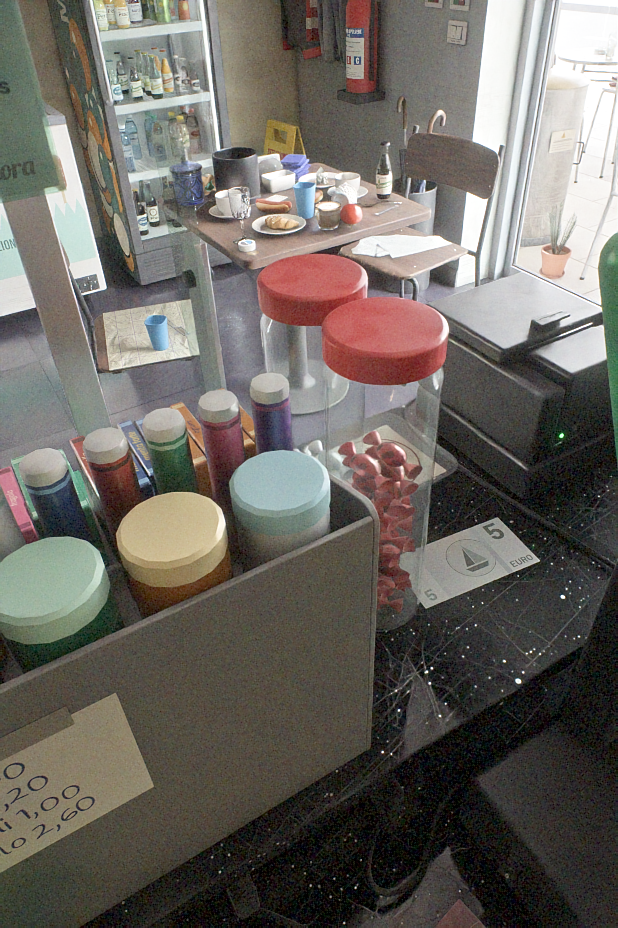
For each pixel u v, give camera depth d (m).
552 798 0.478
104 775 0.320
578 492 0.662
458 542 0.615
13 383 2.856
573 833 0.459
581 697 0.485
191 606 0.286
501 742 0.595
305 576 0.317
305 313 0.439
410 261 2.578
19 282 3.152
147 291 3.518
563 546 0.607
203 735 0.347
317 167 2.581
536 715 0.614
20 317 3.339
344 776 0.453
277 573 0.305
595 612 0.549
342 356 0.386
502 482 0.666
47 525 0.304
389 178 2.202
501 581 0.578
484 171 2.500
